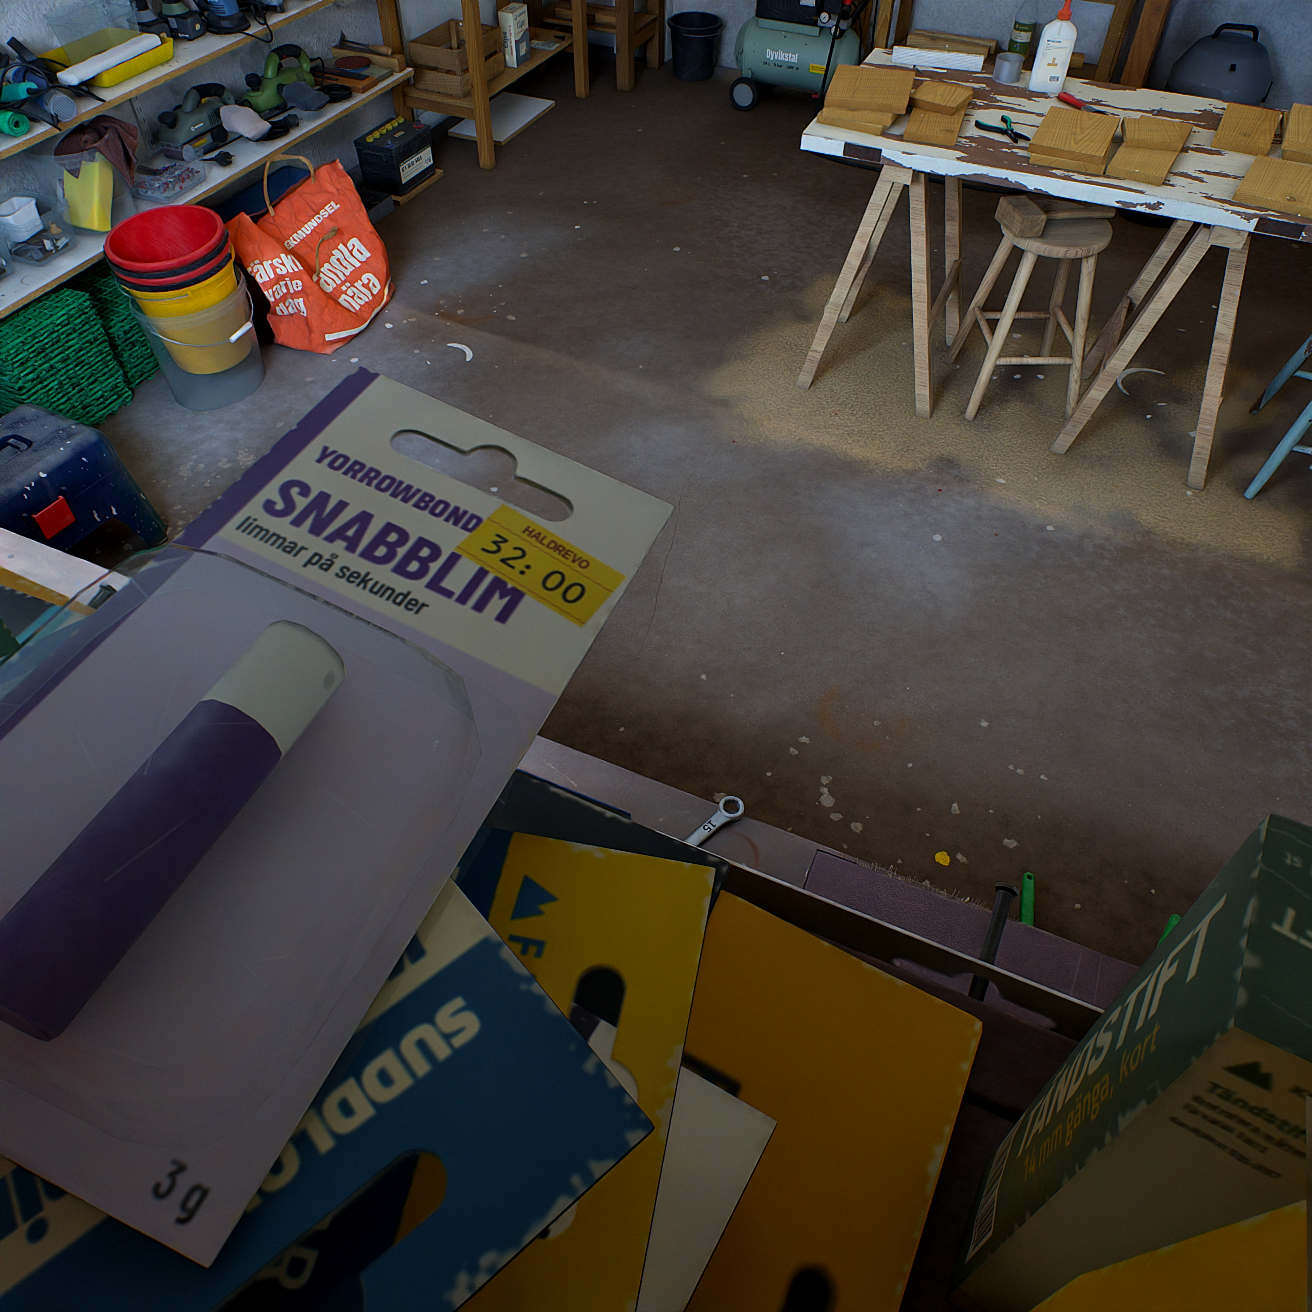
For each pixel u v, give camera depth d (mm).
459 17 4216
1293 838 81
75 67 2603
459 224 3700
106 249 2642
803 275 3469
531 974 125
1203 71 3714
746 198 3852
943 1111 153
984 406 2971
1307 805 2063
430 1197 108
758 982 162
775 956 165
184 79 3200
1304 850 80
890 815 2041
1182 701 2240
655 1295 127
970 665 2306
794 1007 161
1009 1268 118
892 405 2971
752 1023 158
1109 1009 106
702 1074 153
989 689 2260
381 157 3693
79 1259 94
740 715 2207
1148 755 2143
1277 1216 55
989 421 2922
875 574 2501
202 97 3137
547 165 4033
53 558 1246
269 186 3570
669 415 2932
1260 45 3705
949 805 2058
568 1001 122
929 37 4155
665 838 176
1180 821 2036
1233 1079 74
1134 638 2364
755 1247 140
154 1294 93
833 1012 161
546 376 3060
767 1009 160
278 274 2961
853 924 189
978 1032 161
